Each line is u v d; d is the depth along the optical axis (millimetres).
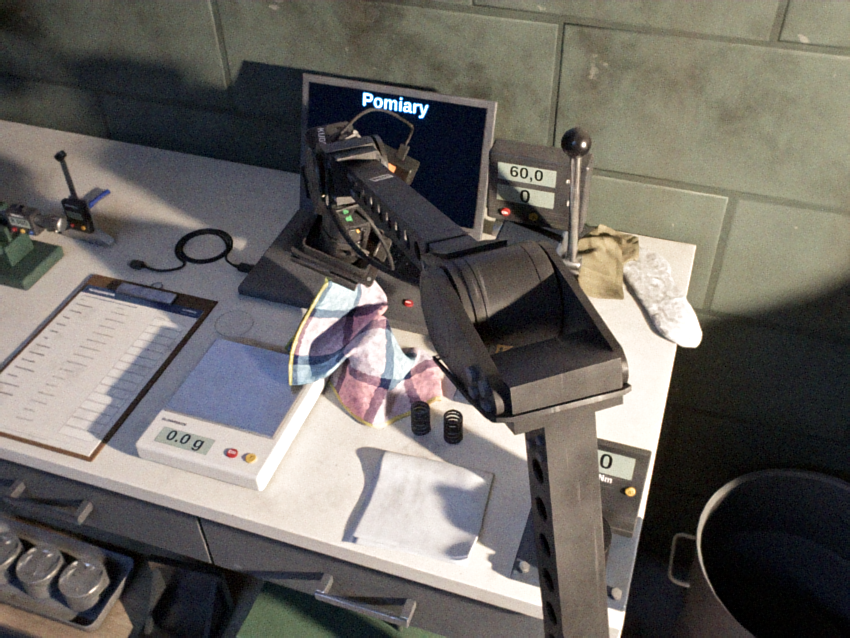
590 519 528
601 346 508
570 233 1031
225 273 1419
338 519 1063
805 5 1184
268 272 1390
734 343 1586
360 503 1080
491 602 1004
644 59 1302
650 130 1371
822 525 1637
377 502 1075
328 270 1062
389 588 1124
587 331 529
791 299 1488
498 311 536
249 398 1155
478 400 513
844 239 1385
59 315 1343
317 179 882
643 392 1210
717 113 1319
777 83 1262
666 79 1311
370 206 798
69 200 1436
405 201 735
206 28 1520
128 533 1271
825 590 1716
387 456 1116
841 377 1558
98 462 1135
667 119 1351
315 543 1050
